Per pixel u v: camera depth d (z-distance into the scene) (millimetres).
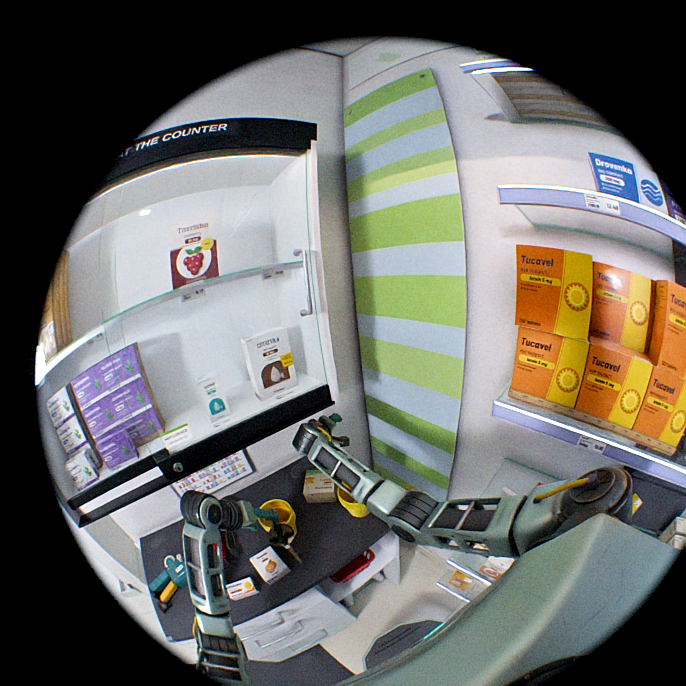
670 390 132
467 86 207
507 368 552
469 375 644
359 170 581
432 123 347
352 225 707
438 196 469
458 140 357
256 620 311
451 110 300
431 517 360
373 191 589
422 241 563
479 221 452
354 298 865
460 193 432
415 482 968
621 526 75
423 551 1205
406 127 397
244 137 215
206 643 100
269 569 417
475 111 265
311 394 545
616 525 78
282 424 511
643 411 175
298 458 860
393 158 485
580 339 234
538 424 298
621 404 206
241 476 692
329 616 555
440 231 515
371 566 764
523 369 315
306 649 544
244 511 367
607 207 119
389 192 556
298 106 370
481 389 630
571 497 171
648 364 160
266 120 217
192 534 240
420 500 399
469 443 721
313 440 534
